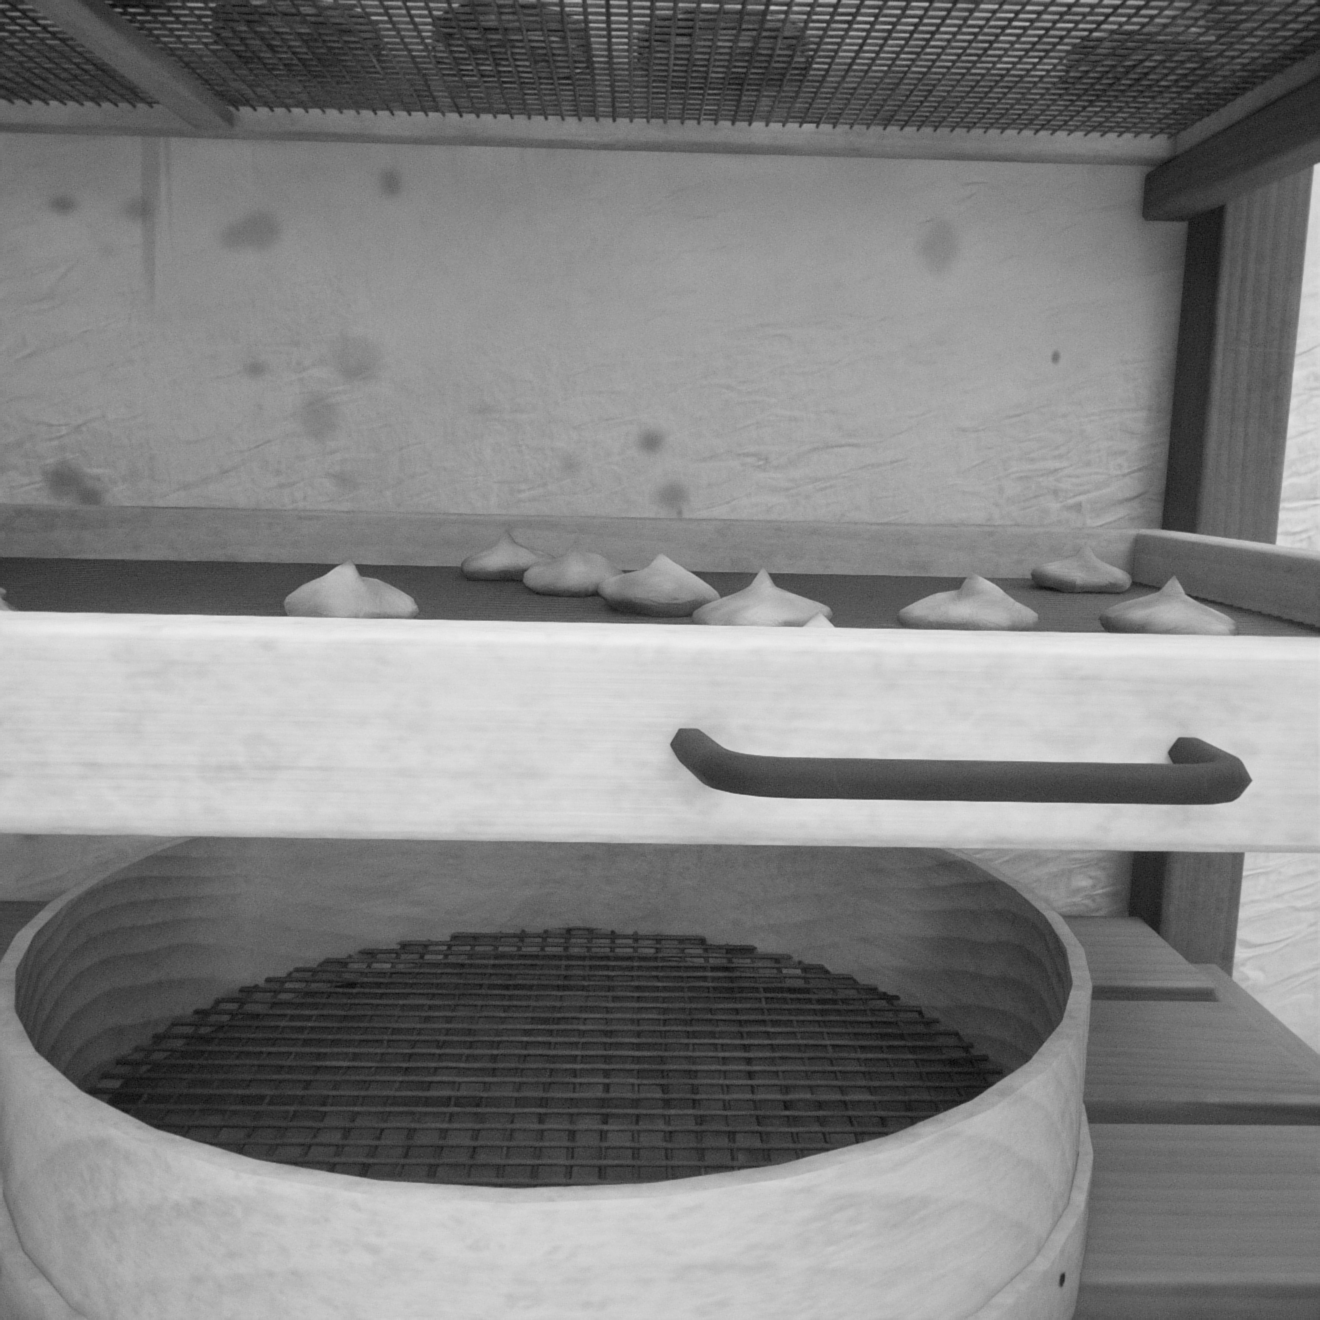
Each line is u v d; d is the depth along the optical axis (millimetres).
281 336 604
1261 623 432
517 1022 495
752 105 529
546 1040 453
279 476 615
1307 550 460
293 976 512
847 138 558
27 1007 356
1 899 646
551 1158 400
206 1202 254
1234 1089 455
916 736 200
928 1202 272
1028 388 614
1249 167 490
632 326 606
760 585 371
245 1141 382
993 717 200
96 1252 274
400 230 597
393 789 200
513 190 595
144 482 614
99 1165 269
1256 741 201
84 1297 279
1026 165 597
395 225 597
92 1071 414
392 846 532
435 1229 243
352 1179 248
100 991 417
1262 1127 429
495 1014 472
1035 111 558
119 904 427
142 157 589
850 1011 512
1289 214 558
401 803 200
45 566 539
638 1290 247
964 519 624
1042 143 561
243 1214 250
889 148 561
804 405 613
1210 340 569
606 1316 247
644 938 552
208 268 598
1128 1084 457
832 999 496
